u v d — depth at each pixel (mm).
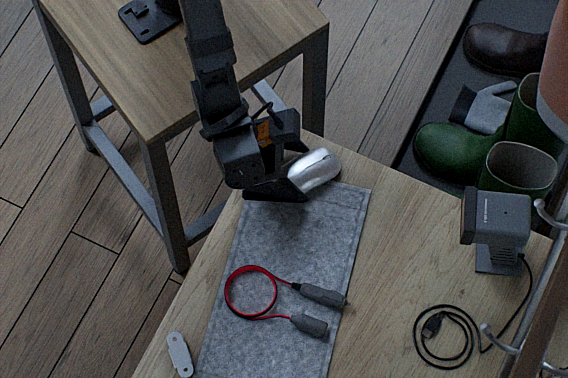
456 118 2525
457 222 1817
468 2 2663
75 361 2327
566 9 1404
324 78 2098
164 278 2397
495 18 2641
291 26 1935
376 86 2576
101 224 2445
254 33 1930
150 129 1859
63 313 2367
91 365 2324
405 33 2630
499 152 2153
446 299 1766
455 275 1782
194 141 2522
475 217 1647
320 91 2131
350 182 1844
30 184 2482
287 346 1733
